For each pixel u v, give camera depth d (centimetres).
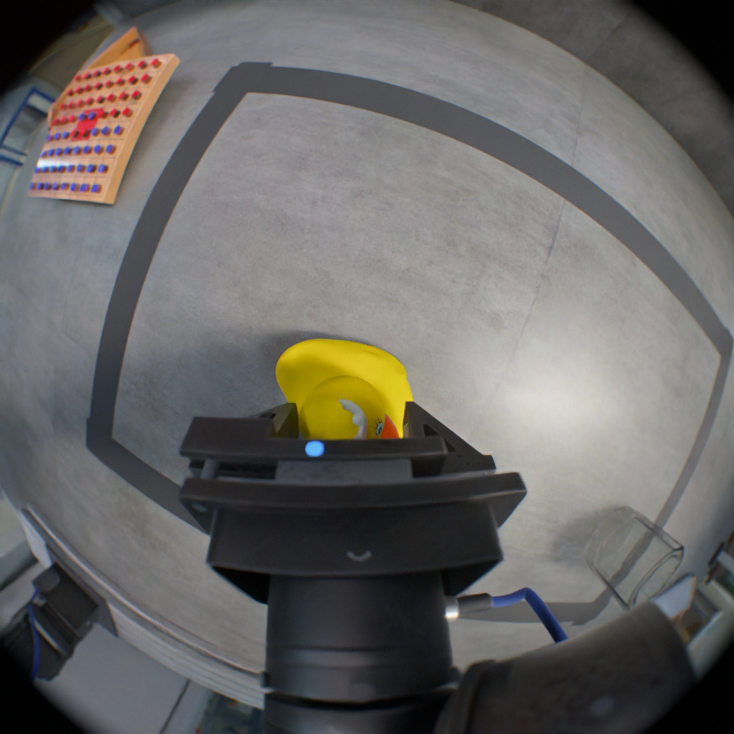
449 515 7.8
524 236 18.9
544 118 17.1
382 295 20.0
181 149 18.7
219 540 6.8
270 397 21.2
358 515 7.8
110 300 20.7
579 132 17.0
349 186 19.0
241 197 19.3
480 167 18.3
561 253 18.9
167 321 20.8
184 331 20.8
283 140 18.6
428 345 20.3
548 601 23.3
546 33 13.7
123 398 21.8
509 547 22.3
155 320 20.8
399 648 5.1
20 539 35.1
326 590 6.3
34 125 84.3
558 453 21.0
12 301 21.3
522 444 21.0
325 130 18.4
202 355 21.0
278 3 15.2
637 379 19.8
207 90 17.7
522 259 19.2
